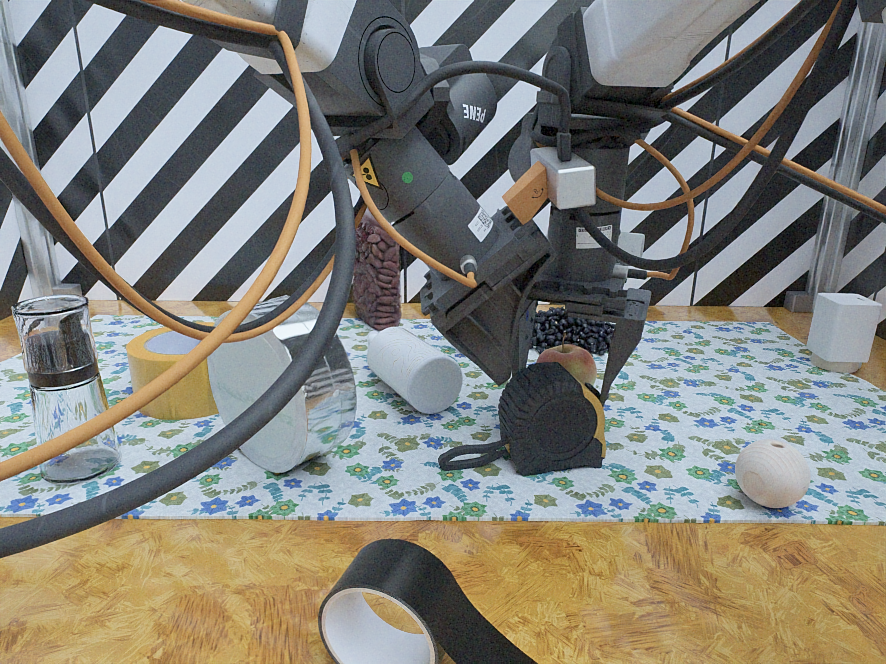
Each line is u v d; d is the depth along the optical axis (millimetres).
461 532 438
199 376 581
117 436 553
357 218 428
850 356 710
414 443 547
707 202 928
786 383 684
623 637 351
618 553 419
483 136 897
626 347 479
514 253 416
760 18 849
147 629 352
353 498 470
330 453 533
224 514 450
